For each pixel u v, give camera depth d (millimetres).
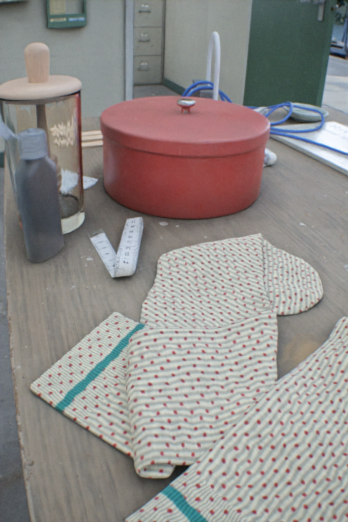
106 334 296
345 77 6495
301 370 266
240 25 2938
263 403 236
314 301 332
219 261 363
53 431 230
